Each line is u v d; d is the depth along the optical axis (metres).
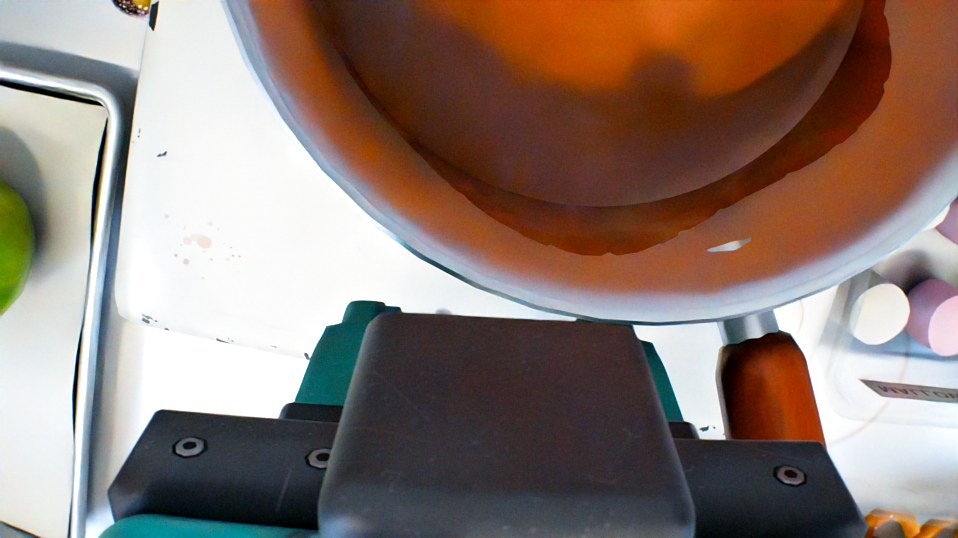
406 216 0.134
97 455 0.376
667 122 0.195
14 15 0.315
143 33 0.321
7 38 0.317
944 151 0.136
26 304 0.347
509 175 0.195
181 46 0.259
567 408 0.077
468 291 0.288
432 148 0.192
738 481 0.102
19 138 0.326
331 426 0.109
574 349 0.088
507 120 0.193
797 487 0.101
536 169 0.196
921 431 0.392
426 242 0.133
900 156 0.147
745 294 0.139
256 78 0.123
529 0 0.185
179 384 0.367
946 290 0.343
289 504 0.093
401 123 0.190
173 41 0.258
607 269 0.149
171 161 0.270
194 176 0.272
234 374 0.366
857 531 0.094
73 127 0.322
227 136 0.268
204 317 0.286
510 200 0.186
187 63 0.260
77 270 0.342
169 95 0.263
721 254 0.154
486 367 0.083
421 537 0.064
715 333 0.296
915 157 0.143
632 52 0.188
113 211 0.342
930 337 0.341
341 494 0.064
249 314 0.287
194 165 0.270
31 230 0.318
